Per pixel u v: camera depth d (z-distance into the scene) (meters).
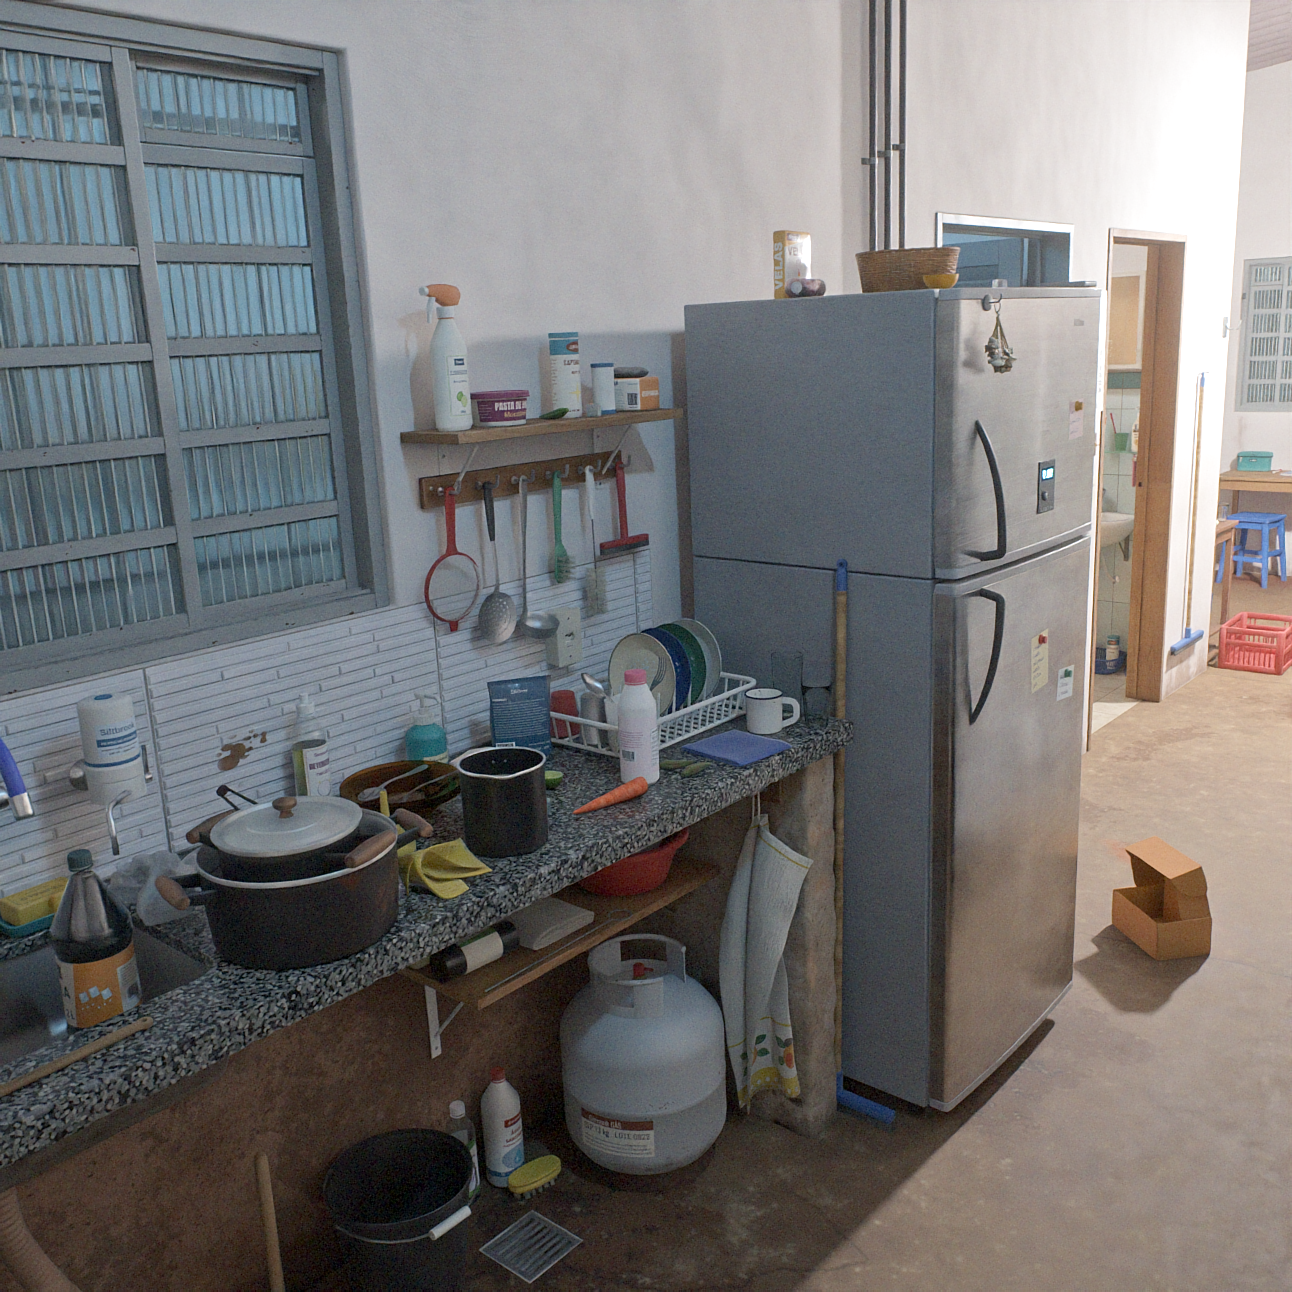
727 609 2.893
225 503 2.186
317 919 1.677
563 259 2.616
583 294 2.673
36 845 1.922
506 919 2.528
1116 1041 3.142
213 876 1.679
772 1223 2.556
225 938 1.704
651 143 2.774
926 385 2.446
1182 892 3.481
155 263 1.999
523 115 2.484
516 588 2.619
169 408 2.047
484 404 2.374
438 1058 2.623
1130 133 4.786
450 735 2.535
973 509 2.507
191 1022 1.573
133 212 1.962
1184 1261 2.403
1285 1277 2.352
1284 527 8.283
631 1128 2.597
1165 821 4.490
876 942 2.814
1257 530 8.594
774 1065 2.825
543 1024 2.862
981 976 2.816
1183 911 3.510
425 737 2.367
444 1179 2.480
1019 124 4.087
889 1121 2.815
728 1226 2.553
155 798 2.060
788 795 2.640
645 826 2.166
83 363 1.933
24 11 1.786
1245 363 8.487
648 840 2.177
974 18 3.781
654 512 2.939
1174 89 5.069
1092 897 3.927
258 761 2.202
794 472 2.691
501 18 2.412
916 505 2.516
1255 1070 2.996
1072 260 4.516
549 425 2.410
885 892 2.769
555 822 2.173
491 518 2.486
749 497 2.784
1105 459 6.360
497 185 2.456
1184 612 5.994
